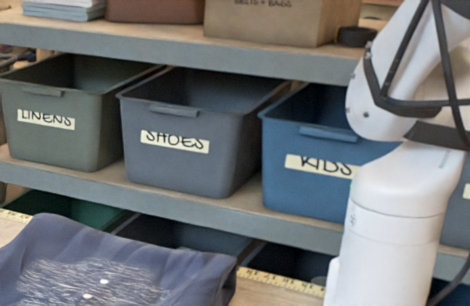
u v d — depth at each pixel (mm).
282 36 2120
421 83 754
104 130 2521
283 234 2224
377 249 855
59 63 2904
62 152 2575
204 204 2325
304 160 2160
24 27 2438
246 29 2166
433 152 831
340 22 2209
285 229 2216
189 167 2355
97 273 1138
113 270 1144
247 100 2702
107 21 2463
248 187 2437
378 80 785
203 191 2364
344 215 2165
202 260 1108
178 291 1056
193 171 2353
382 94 772
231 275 1105
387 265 856
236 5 2160
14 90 2572
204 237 2953
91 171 2559
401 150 873
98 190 2496
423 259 853
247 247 2558
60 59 2906
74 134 2522
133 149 2427
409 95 763
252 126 2336
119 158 2683
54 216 1223
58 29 2379
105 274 1135
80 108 2470
